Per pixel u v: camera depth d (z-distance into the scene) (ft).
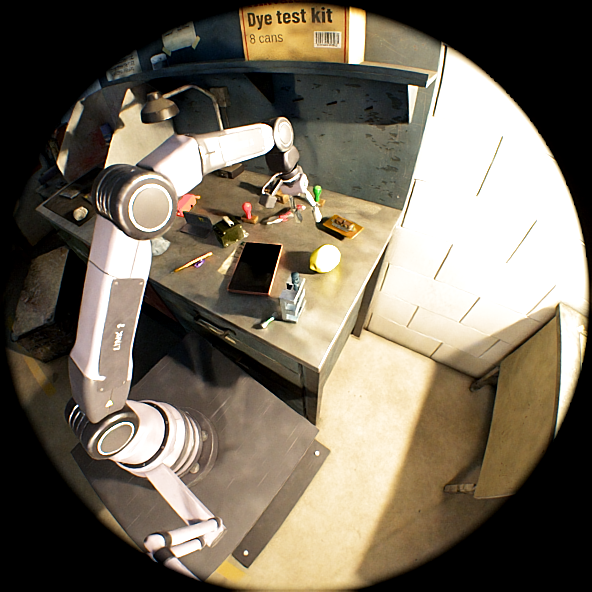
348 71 1.759
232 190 3.484
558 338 2.422
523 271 2.740
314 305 2.255
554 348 2.512
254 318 2.209
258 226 2.967
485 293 3.248
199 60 2.782
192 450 1.810
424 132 2.279
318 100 2.549
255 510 1.873
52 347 5.069
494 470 2.623
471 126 2.072
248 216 2.942
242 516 1.848
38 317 4.646
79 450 2.143
